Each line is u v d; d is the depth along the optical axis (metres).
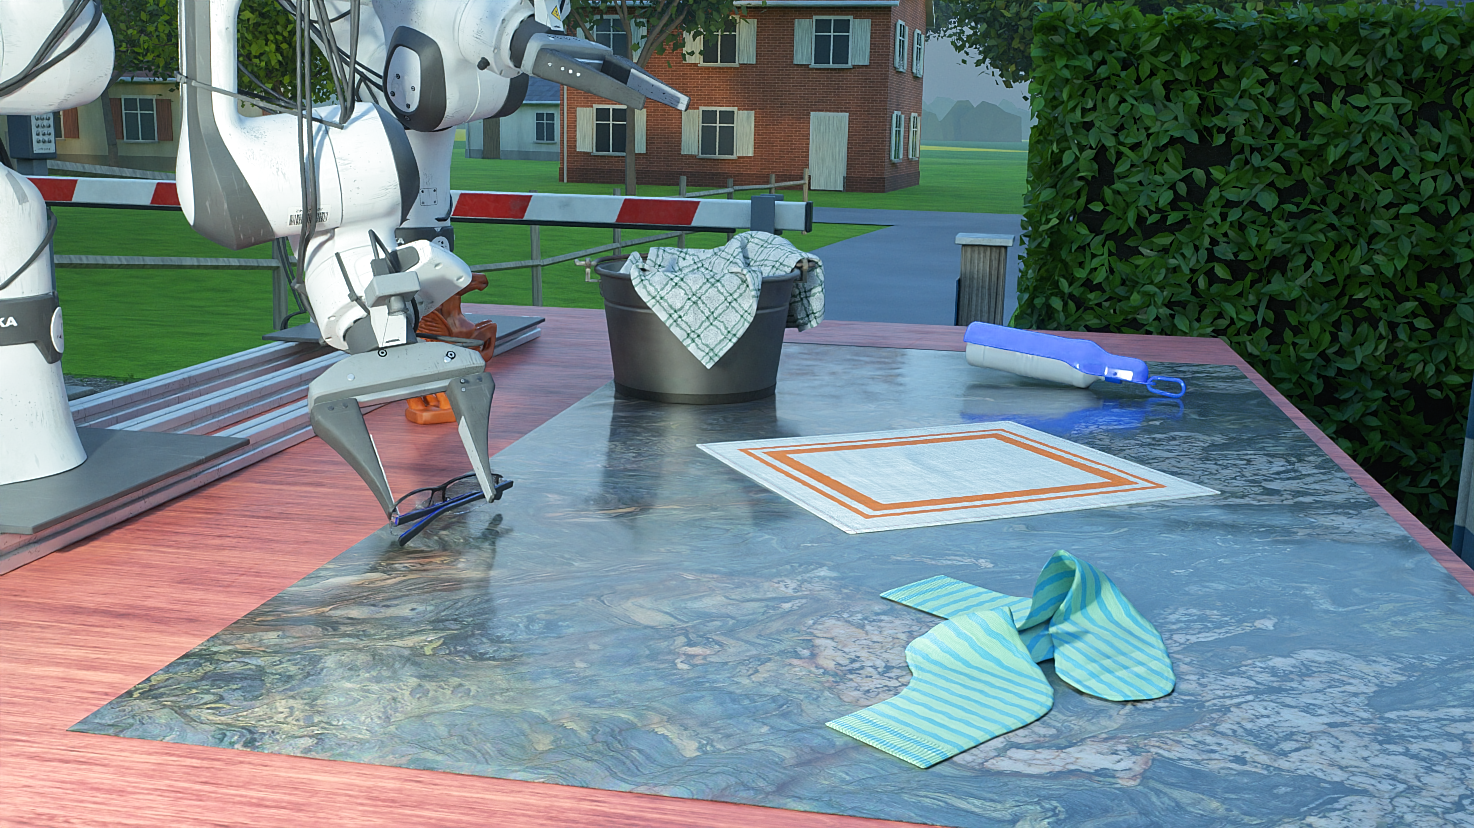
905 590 0.977
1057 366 1.776
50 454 1.106
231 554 1.034
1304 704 0.801
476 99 1.528
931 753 0.722
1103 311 3.292
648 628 0.898
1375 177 3.185
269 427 1.329
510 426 1.491
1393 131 3.169
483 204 3.611
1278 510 1.219
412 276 1.103
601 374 1.814
